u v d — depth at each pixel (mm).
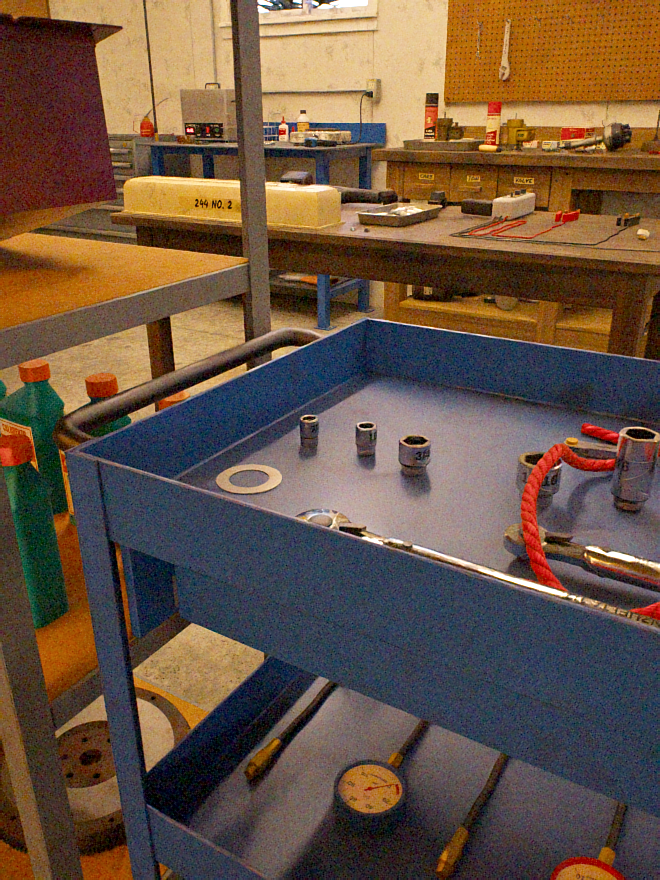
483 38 3661
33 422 1119
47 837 837
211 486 667
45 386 1121
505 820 767
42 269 909
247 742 863
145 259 963
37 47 822
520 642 421
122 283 834
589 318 3474
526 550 525
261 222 934
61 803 845
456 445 743
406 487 663
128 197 2296
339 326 4131
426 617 450
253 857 732
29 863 1084
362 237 1883
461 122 3877
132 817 720
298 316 4331
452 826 762
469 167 3365
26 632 752
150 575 622
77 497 588
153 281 843
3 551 709
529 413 818
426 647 458
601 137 3281
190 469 697
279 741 846
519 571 543
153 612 635
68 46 854
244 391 745
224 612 603
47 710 798
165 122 4848
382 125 4074
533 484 574
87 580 621
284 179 2452
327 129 3908
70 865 879
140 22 4686
